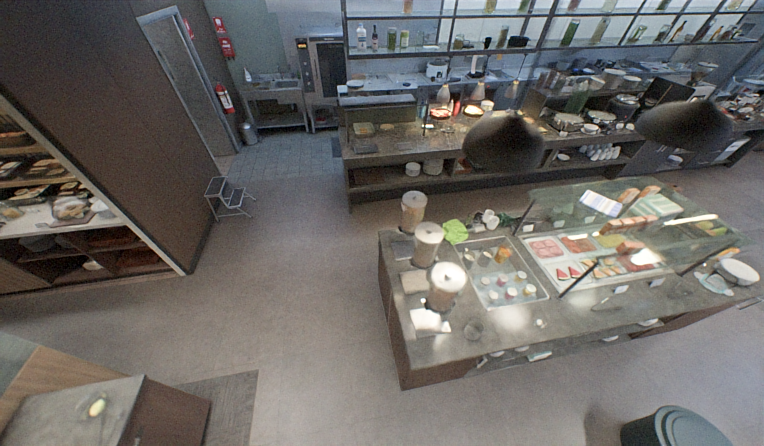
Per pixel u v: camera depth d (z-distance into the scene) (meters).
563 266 1.994
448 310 1.392
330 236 3.347
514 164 0.978
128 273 2.784
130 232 2.571
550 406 2.083
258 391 2.134
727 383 2.213
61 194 2.435
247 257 3.096
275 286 2.824
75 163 1.813
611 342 2.319
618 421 2.019
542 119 3.824
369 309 2.649
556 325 1.638
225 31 4.401
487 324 1.638
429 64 5.025
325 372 2.238
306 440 1.919
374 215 3.634
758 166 4.645
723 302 1.764
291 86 5.073
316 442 1.911
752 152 4.996
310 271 2.966
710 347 2.421
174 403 1.638
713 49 6.214
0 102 1.492
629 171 4.172
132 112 2.345
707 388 2.185
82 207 2.267
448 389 2.159
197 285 2.822
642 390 2.169
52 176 2.222
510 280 1.965
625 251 1.473
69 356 1.590
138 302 2.675
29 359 1.398
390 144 3.247
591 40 3.388
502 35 3.062
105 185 1.982
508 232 2.203
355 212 3.673
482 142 1.008
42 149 2.011
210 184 3.325
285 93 4.714
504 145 0.967
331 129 5.485
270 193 3.953
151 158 2.510
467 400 2.106
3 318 2.541
